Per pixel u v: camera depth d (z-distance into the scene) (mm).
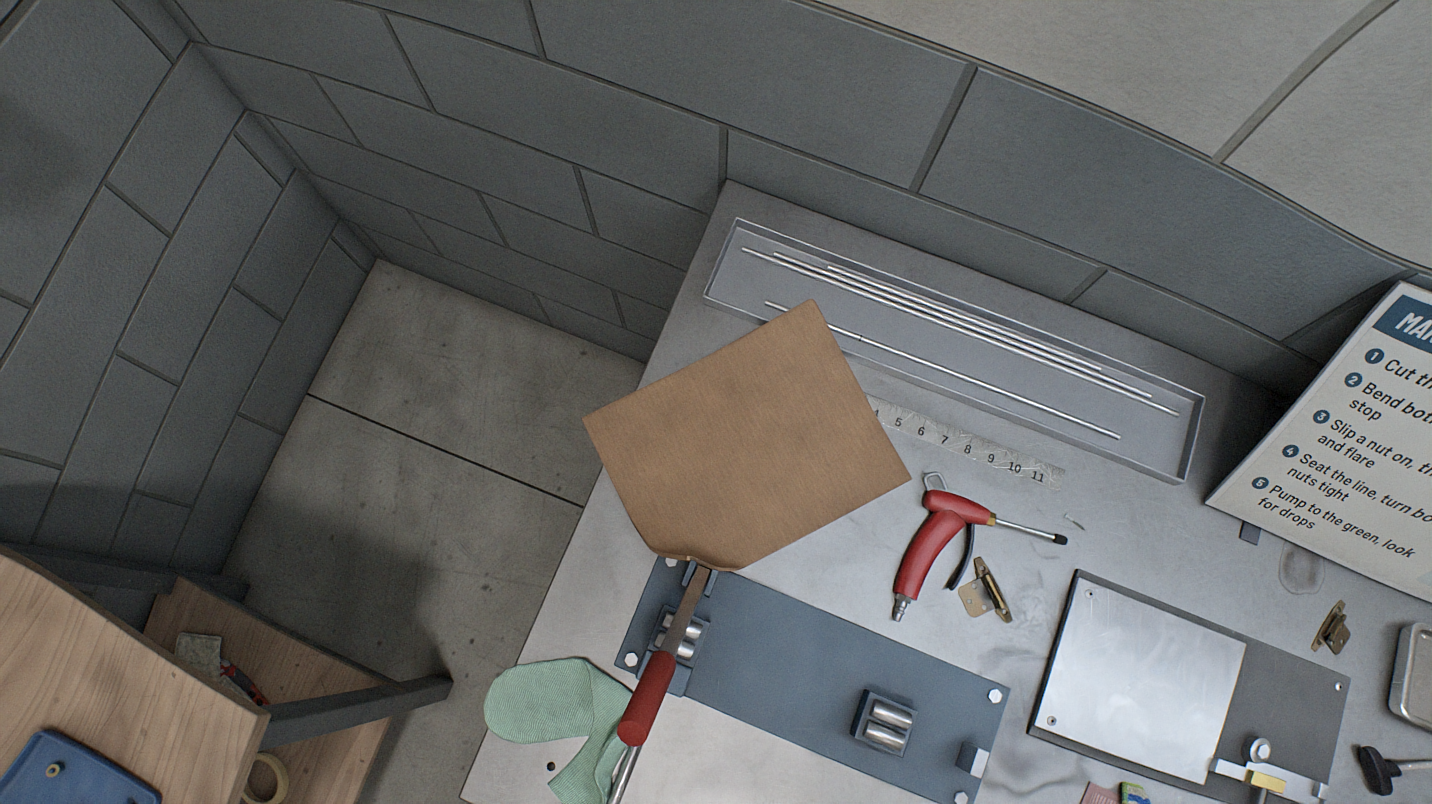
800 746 782
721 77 755
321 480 1768
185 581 1441
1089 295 853
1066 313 884
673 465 840
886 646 792
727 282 888
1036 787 772
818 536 828
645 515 823
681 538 814
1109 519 832
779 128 794
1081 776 774
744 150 855
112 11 949
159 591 1396
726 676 785
